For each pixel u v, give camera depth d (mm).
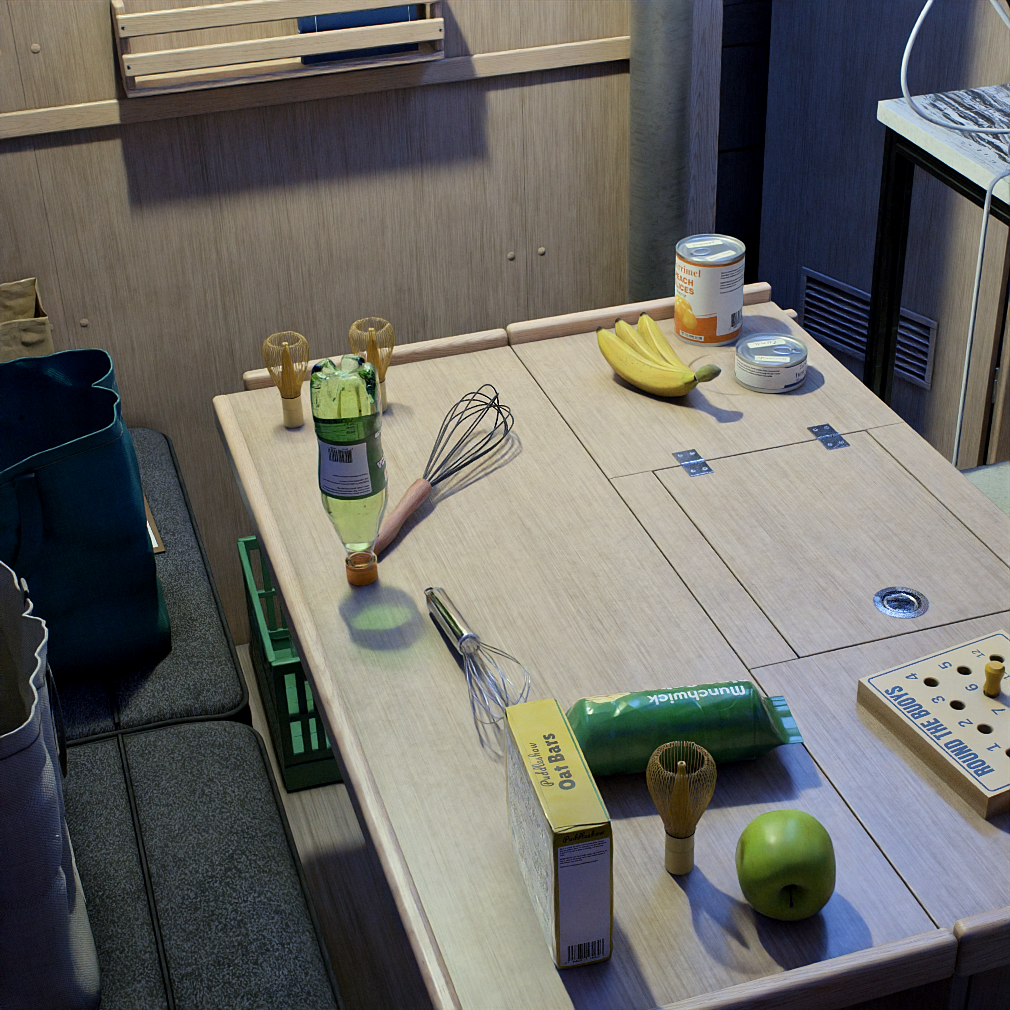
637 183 2509
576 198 2589
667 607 1620
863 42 3003
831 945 1246
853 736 1448
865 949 1220
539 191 2564
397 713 1496
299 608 1608
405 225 2524
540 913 1259
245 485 1811
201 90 2322
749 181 3902
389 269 2552
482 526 1754
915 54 2919
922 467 1828
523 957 1246
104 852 1727
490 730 1471
